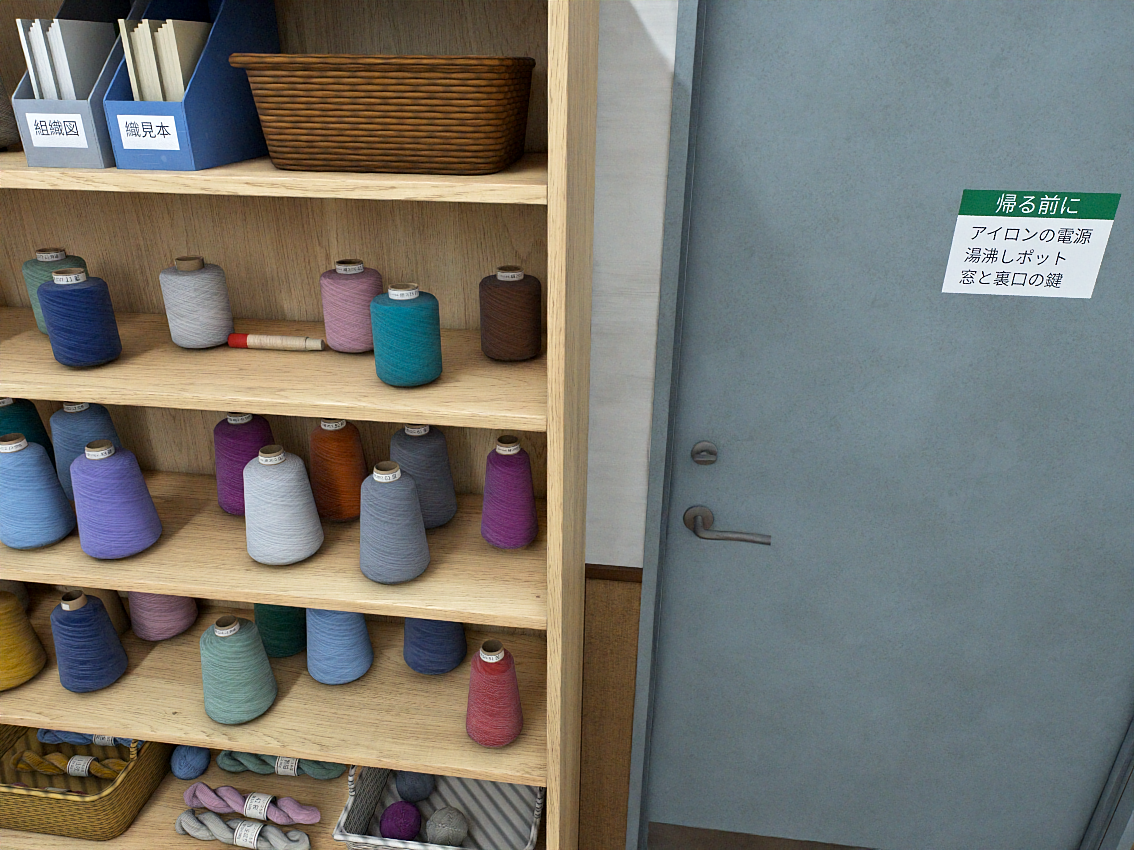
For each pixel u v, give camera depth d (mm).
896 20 1053
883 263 1184
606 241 1158
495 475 1130
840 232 1173
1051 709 1475
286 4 1058
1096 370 1208
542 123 1078
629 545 1370
